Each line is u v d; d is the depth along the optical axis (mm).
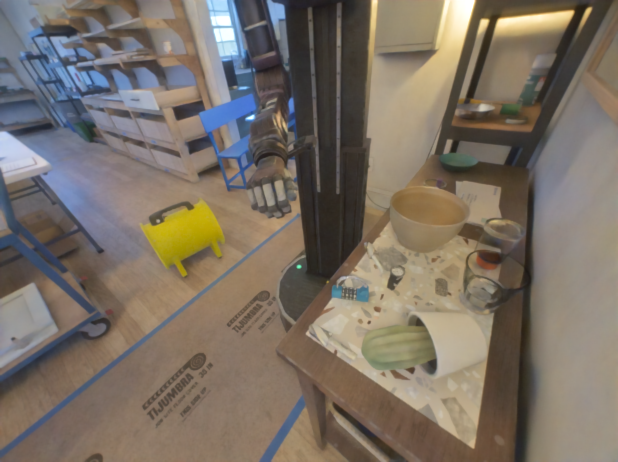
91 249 1966
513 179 789
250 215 2193
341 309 449
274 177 351
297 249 1775
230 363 1158
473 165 827
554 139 747
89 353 1253
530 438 301
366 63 634
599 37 697
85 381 1142
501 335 391
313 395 496
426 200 590
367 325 419
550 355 328
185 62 2352
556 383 293
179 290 1547
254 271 1631
